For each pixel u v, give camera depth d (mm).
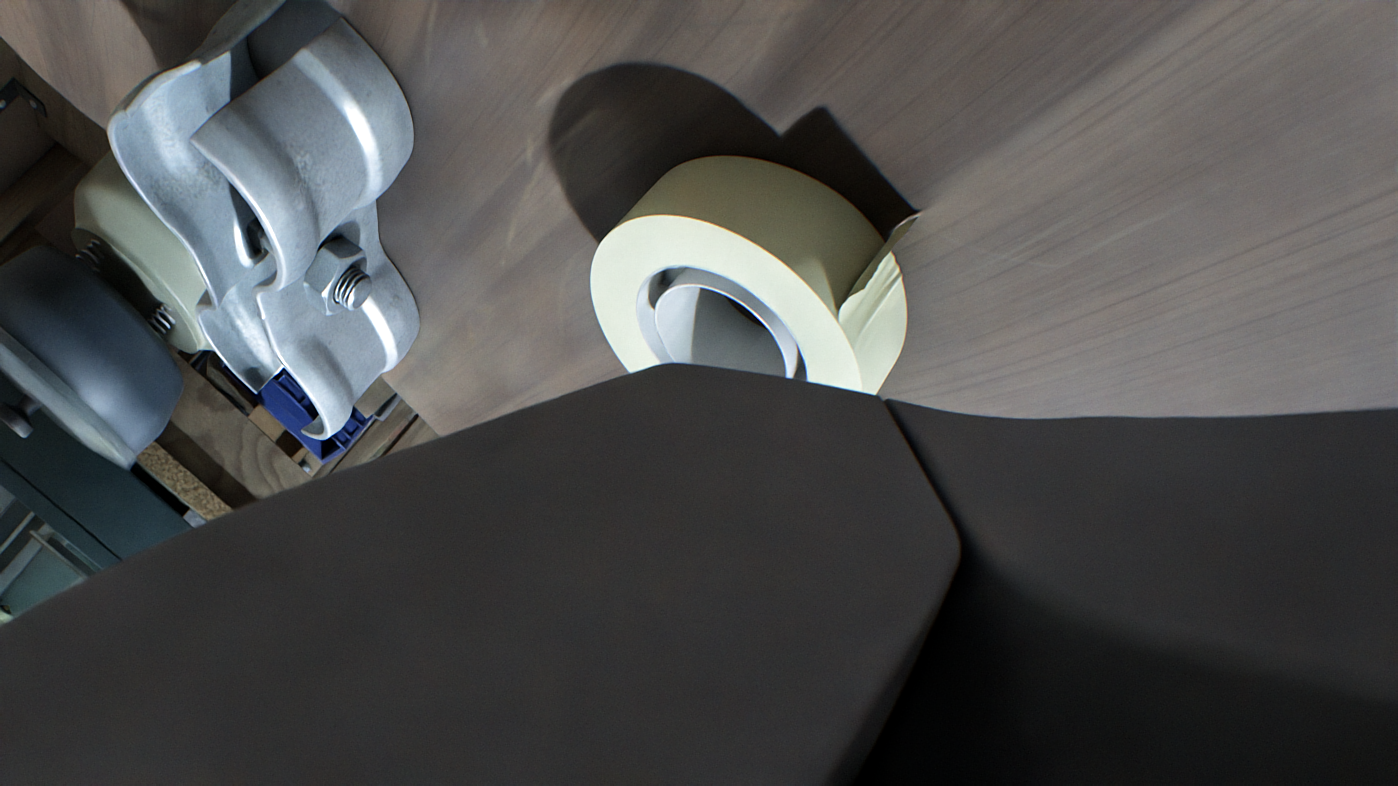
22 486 852
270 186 150
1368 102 89
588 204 152
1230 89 89
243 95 142
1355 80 88
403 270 226
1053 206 96
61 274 580
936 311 112
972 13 90
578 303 184
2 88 684
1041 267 100
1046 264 100
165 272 608
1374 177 91
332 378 229
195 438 896
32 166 813
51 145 845
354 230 205
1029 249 100
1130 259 97
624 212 147
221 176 191
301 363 222
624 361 157
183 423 891
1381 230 94
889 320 113
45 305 571
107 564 880
